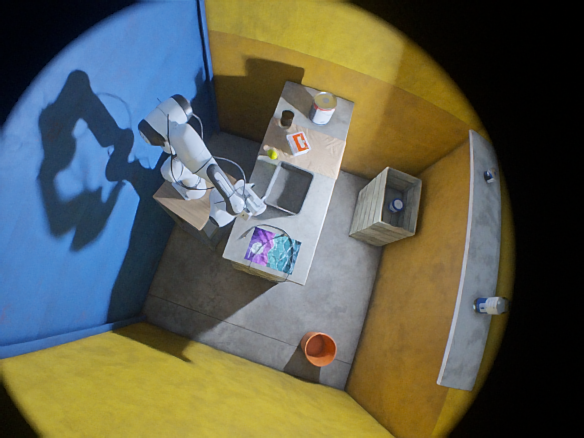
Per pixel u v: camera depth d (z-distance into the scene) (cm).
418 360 136.6
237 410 111.7
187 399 106.0
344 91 153.2
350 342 216.0
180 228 231.1
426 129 154.0
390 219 205.3
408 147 177.9
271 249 141.3
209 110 213.6
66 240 97.3
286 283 223.9
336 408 155.2
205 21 131.3
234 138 246.5
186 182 129.2
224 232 217.2
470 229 101.8
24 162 65.2
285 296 222.1
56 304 103.2
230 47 148.2
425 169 192.5
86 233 110.3
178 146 81.7
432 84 119.3
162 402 95.7
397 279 189.7
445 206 155.5
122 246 148.9
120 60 87.8
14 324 79.6
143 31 91.4
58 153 78.3
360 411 161.6
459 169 148.0
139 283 196.7
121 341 146.1
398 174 188.2
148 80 111.4
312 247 141.7
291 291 222.8
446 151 163.6
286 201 145.6
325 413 140.9
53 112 68.5
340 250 229.2
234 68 165.0
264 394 143.4
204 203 148.2
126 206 138.5
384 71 127.2
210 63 164.4
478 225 102.0
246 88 180.9
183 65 138.0
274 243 141.8
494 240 101.0
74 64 67.0
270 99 184.4
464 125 133.5
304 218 144.4
